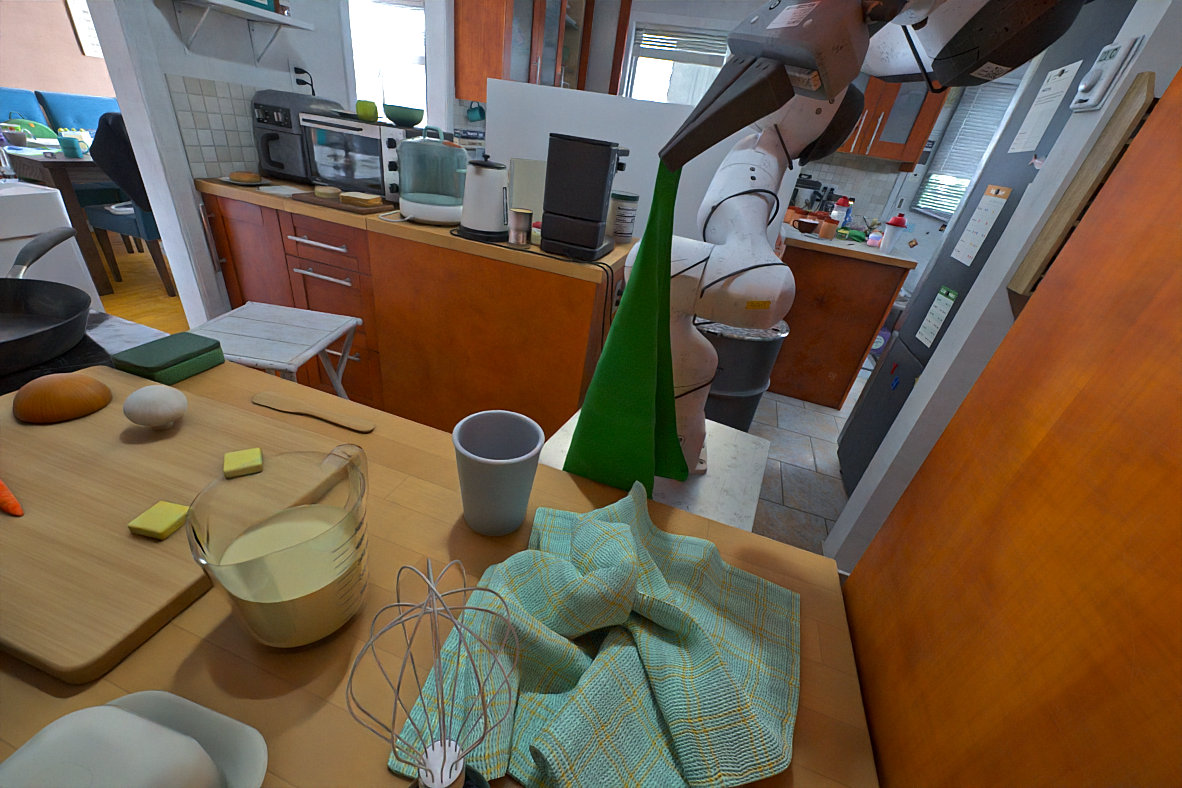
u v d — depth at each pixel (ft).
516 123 6.455
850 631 1.359
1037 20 1.103
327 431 1.779
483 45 9.044
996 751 0.762
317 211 5.181
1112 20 3.915
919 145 10.230
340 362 5.307
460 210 5.136
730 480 2.738
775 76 0.994
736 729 0.935
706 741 0.934
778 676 1.158
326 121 5.481
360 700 1.003
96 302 5.451
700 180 6.034
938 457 1.172
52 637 0.974
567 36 12.318
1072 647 0.687
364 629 1.138
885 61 1.659
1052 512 0.790
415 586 1.258
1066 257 0.932
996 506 0.923
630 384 1.443
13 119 9.696
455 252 4.857
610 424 1.556
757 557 1.518
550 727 0.918
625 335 1.372
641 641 1.089
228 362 2.110
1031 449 0.877
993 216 4.861
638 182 6.286
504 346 5.189
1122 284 0.784
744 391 5.577
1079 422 0.789
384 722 0.974
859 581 1.393
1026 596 0.792
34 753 0.703
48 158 8.118
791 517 6.305
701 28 11.394
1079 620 0.688
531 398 5.394
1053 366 0.883
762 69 1.015
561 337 4.905
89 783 0.683
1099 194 0.894
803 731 1.071
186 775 0.737
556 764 0.873
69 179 8.344
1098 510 0.709
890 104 10.080
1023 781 0.701
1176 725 0.538
